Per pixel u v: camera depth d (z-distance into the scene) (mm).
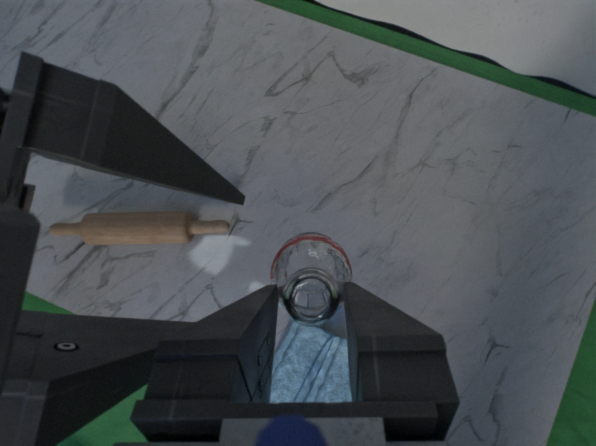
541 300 480
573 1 386
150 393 108
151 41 556
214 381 109
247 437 94
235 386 112
